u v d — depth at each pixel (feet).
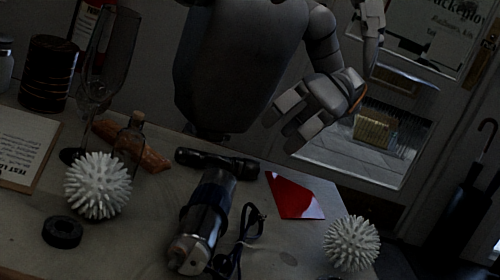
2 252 1.559
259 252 2.142
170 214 2.153
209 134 3.282
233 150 3.030
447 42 8.097
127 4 7.364
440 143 8.771
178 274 1.812
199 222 1.855
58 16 7.361
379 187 9.050
